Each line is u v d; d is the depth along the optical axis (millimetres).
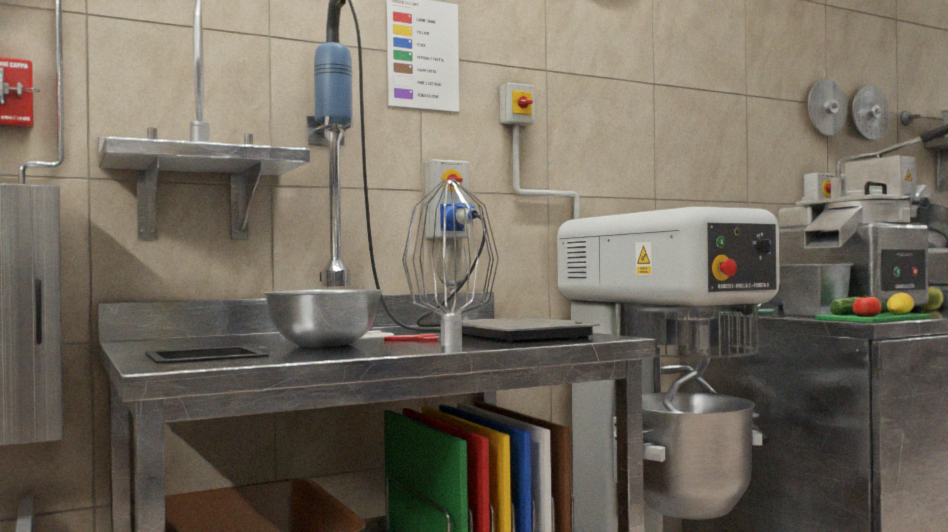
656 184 2562
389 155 2133
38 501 1746
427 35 2182
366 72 2104
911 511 2027
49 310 1575
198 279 1904
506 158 2302
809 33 2899
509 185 2306
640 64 2533
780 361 2240
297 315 1512
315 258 2037
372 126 2111
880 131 3034
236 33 1950
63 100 1759
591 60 2444
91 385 1798
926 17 3220
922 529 2048
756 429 2104
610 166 2476
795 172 2862
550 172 2373
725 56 2705
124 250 1828
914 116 3103
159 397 1204
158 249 1862
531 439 1665
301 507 1790
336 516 1594
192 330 1875
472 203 2250
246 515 1748
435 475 1633
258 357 1405
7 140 1721
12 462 1723
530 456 1670
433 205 2127
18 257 1550
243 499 1747
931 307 2508
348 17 2081
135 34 1841
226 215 1935
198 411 1252
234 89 1945
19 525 1510
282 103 1999
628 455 1646
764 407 2293
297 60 2017
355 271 2087
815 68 2913
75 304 1781
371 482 2106
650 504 2021
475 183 2254
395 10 2138
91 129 1797
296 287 2014
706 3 2665
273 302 1540
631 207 2514
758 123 2776
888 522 1985
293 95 2012
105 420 1808
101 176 1806
